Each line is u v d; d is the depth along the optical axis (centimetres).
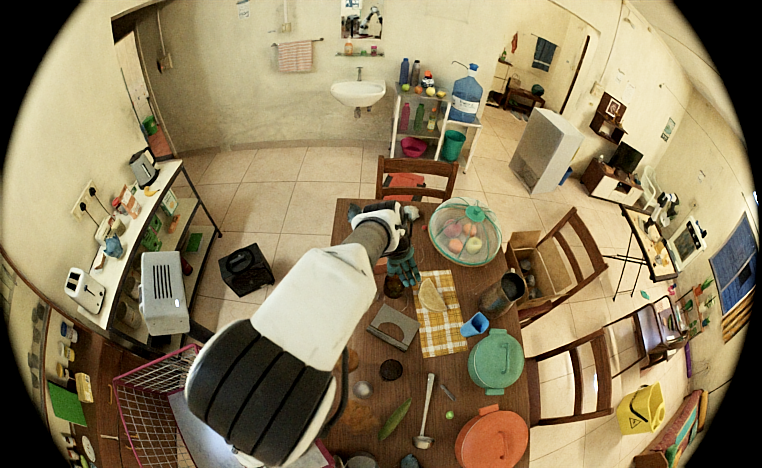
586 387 127.3
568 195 254.7
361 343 81.8
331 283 21.8
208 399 11.3
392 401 70.7
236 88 196.7
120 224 87.8
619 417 99.2
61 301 46.3
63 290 49.4
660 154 196.2
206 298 159.5
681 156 148.3
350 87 200.9
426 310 89.6
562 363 142.3
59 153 38.9
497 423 55.6
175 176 122.4
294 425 12.0
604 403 54.1
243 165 245.7
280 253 186.7
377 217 40.3
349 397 70.8
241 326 15.7
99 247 83.3
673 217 180.9
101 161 78.5
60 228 49.0
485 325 78.9
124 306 86.9
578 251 204.9
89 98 49.7
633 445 74.3
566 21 215.9
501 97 355.7
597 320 161.2
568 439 104.0
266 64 181.0
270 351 15.3
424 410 68.3
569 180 274.5
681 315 110.6
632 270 194.3
